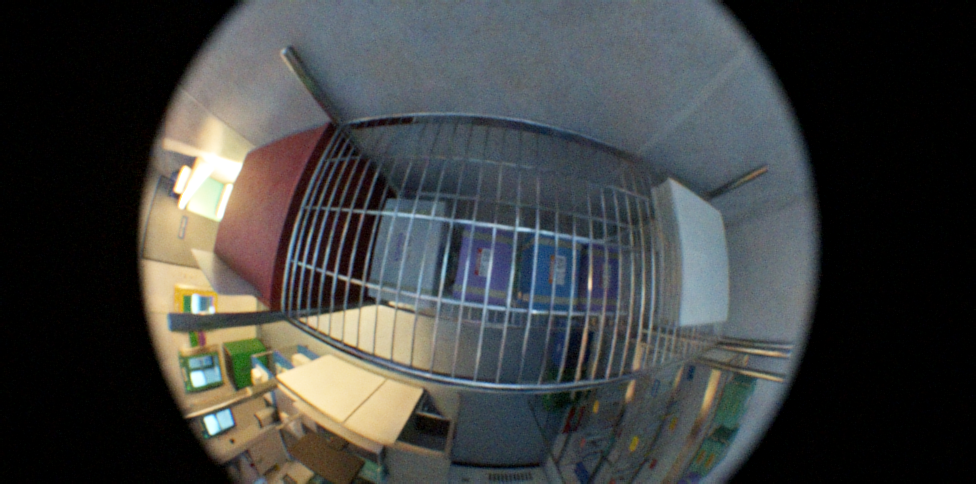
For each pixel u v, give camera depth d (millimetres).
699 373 342
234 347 855
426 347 1625
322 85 186
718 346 165
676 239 178
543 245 451
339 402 865
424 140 372
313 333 187
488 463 1270
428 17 115
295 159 257
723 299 145
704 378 303
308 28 75
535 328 540
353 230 458
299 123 263
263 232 221
